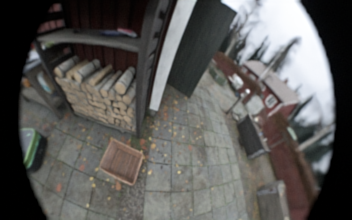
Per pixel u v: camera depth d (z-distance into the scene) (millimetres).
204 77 3936
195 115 1990
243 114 3642
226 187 1206
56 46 294
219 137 1899
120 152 954
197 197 983
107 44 356
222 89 4165
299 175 1204
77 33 314
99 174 687
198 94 2630
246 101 4484
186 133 1592
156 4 240
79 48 545
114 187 697
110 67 728
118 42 391
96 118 907
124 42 418
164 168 1090
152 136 1297
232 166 1541
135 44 448
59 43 313
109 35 416
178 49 1628
